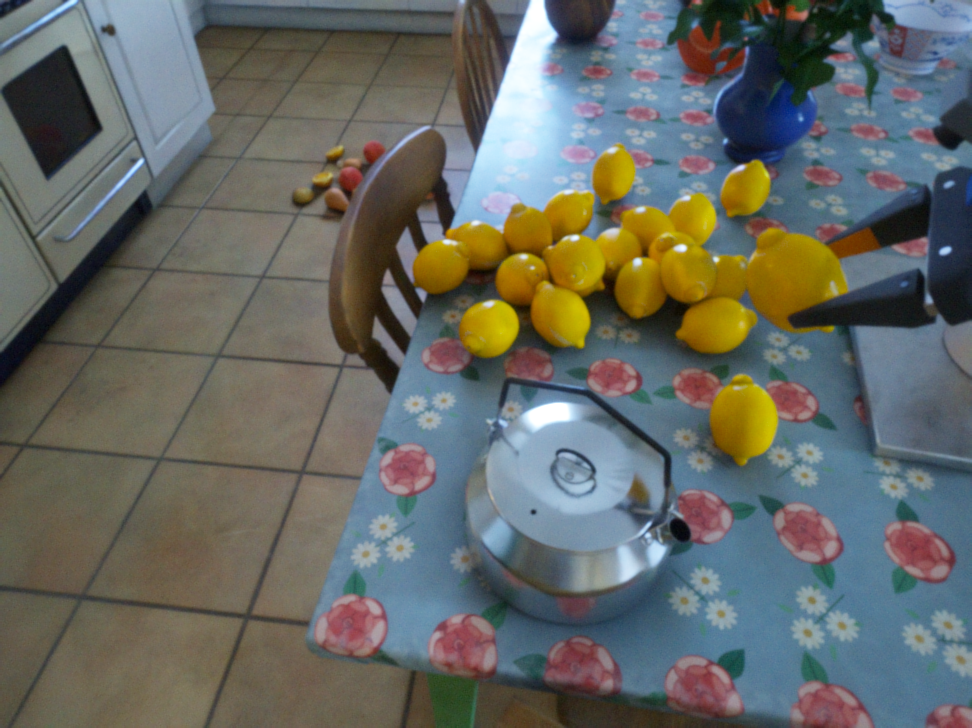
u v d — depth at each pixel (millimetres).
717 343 738
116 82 2043
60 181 1845
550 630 552
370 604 569
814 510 628
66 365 1838
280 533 1477
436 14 3417
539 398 727
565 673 528
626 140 1121
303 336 1910
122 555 1442
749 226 947
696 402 722
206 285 2072
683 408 716
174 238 2245
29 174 1736
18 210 1713
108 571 1416
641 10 1543
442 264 801
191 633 1323
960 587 575
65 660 1289
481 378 748
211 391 1767
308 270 2120
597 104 1214
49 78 1993
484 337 726
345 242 802
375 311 847
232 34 3500
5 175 1662
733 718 518
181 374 1811
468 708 1005
